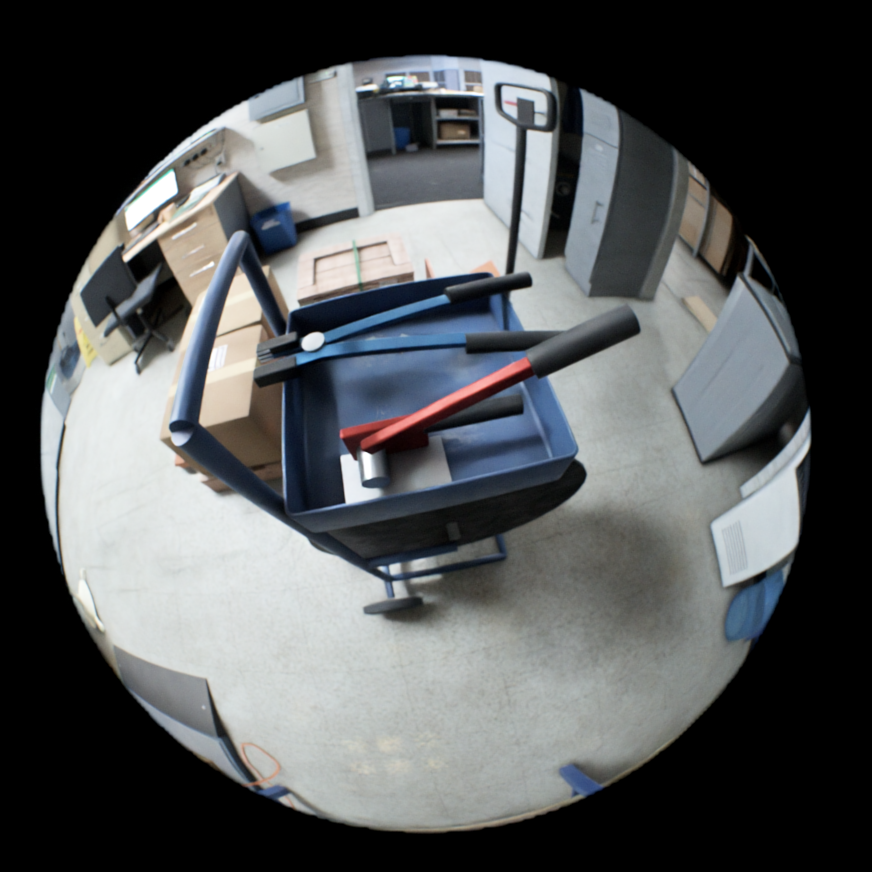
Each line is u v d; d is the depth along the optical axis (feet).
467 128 9.185
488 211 6.886
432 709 2.893
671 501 3.705
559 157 5.239
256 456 3.609
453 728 2.765
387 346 1.257
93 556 3.596
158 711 2.196
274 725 2.729
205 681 2.908
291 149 4.633
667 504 3.695
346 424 1.450
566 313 5.184
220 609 3.414
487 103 4.276
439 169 8.533
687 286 5.734
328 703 2.931
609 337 0.783
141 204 3.552
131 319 5.385
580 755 2.336
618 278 4.982
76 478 4.363
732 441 3.328
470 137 10.053
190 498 4.091
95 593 3.247
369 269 3.857
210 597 3.478
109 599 3.265
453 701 2.927
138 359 5.208
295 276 6.051
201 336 0.731
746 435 3.283
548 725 2.663
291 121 3.896
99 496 4.150
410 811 2.049
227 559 3.709
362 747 2.655
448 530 2.402
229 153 4.160
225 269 0.874
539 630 3.222
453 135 9.477
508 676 3.017
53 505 3.577
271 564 3.683
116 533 3.835
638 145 2.349
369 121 8.101
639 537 3.559
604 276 4.932
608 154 2.872
